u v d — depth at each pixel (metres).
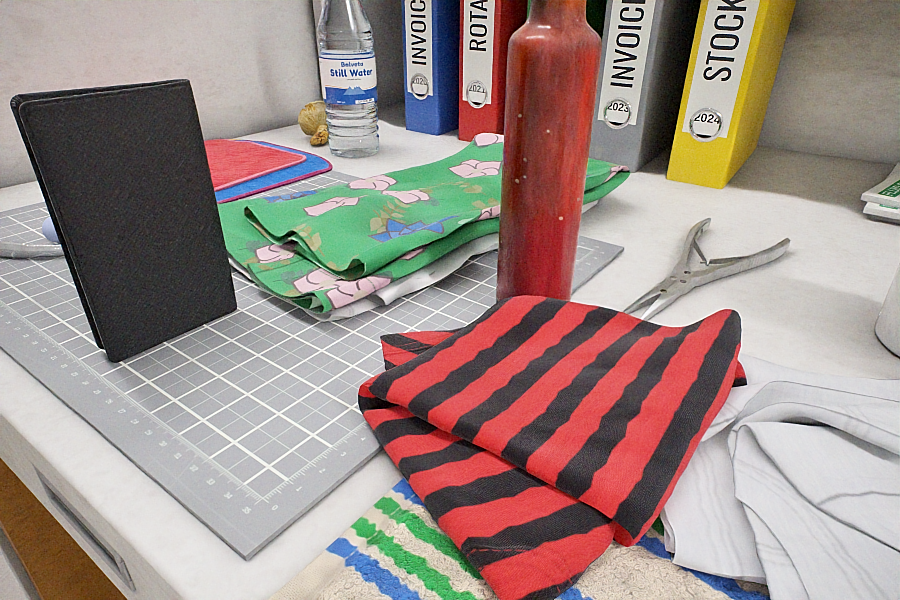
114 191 0.295
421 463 0.244
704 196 0.587
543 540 0.209
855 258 0.459
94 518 0.253
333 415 0.287
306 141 0.772
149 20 0.675
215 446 0.268
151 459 0.260
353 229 0.424
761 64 0.586
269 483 0.248
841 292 0.409
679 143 0.612
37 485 0.402
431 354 0.295
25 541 0.712
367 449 0.266
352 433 0.276
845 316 0.380
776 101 0.733
